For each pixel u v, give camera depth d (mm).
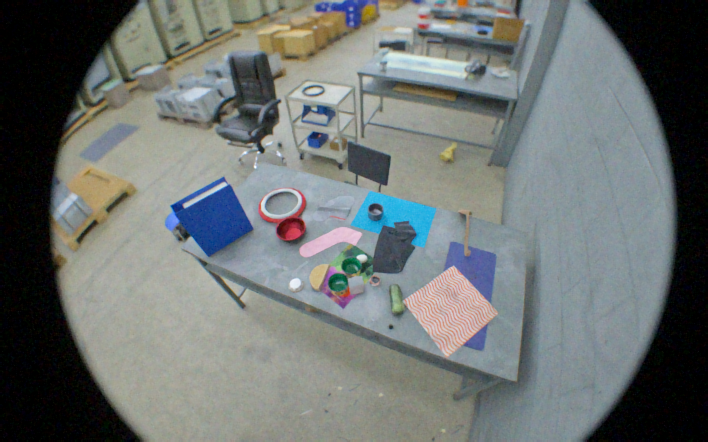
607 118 1006
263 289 1488
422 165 3163
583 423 622
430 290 1248
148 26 4976
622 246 745
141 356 1821
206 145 3575
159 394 1656
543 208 1561
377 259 1361
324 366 1809
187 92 3836
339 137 2807
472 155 3269
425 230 1476
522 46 4053
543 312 1169
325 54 5731
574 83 1474
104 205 2704
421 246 1409
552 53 2103
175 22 5423
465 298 1213
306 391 1707
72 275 2261
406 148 3386
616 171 874
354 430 1557
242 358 1842
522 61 3742
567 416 719
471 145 3404
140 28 4819
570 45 1643
